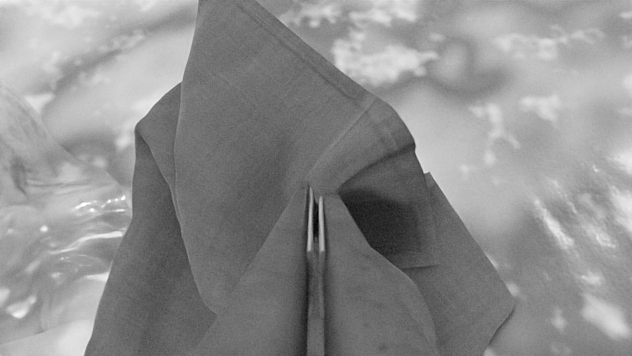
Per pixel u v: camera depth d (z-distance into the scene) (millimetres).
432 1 242
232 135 181
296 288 75
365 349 59
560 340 172
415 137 207
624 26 235
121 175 197
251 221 172
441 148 205
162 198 184
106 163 199
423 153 204
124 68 220
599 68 225
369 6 240
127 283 161
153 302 165
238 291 73
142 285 164
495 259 184
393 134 112
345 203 167
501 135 209
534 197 196
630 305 178
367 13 238
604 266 184
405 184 154
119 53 224
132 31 230
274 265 80
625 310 177
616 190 198
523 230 190
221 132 179
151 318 163
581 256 185
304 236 95
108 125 207
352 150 116
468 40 232
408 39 231
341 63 224
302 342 66
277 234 93
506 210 193
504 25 236
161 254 173
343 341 62
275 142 189
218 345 60
